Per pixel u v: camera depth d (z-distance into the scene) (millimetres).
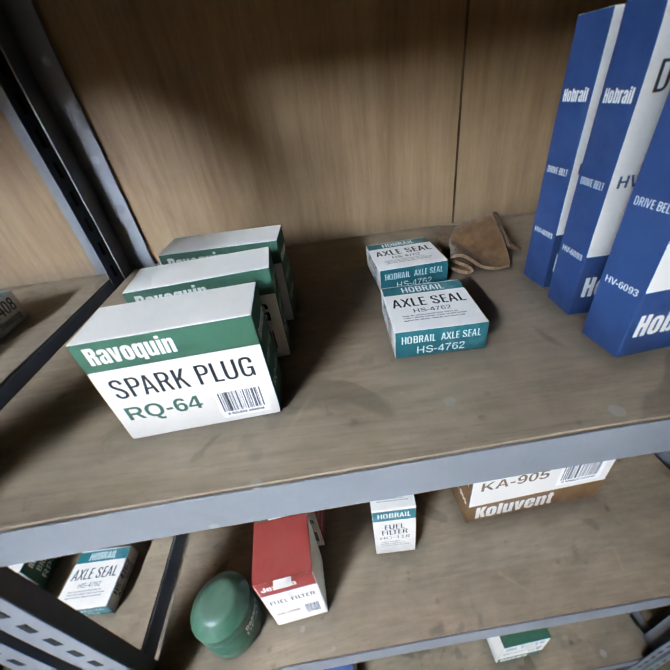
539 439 239
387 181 559
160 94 462
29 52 420
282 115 491
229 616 450
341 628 499
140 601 554
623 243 265
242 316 228
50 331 436
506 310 367
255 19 431
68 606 366
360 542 590
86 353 226
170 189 528
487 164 562
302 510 252
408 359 320
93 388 333
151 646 524
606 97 270
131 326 232
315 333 370
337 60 463
